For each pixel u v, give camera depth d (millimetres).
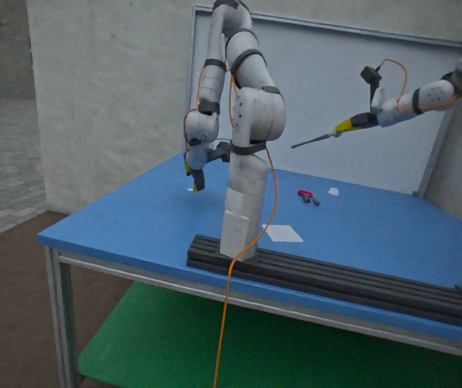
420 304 592
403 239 1020
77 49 1950
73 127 2129
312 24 1534
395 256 874
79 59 1969
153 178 1232
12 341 1208
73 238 682
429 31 1621
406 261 853
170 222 852
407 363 1120
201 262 645
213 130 778
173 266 643
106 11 1848
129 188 1069
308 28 1569
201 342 1066
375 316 603
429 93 750
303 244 854
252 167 555
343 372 1034
